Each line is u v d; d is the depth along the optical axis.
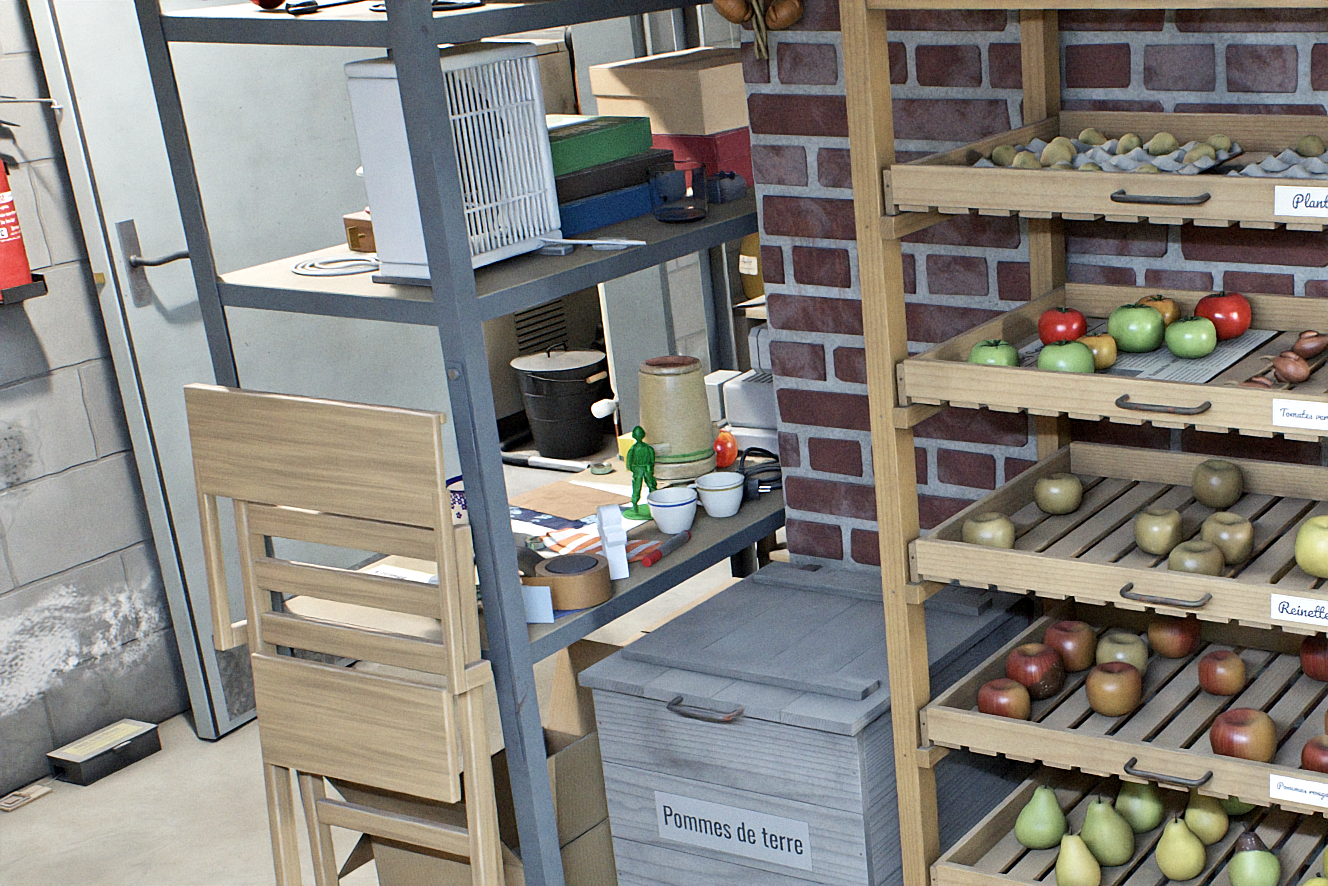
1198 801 2.741
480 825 2.737
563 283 2.694
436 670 2.704
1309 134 2.513
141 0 2.580
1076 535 2.599
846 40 2.262
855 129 2.298
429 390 4.806
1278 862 2.620
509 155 2.705
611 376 6.078
